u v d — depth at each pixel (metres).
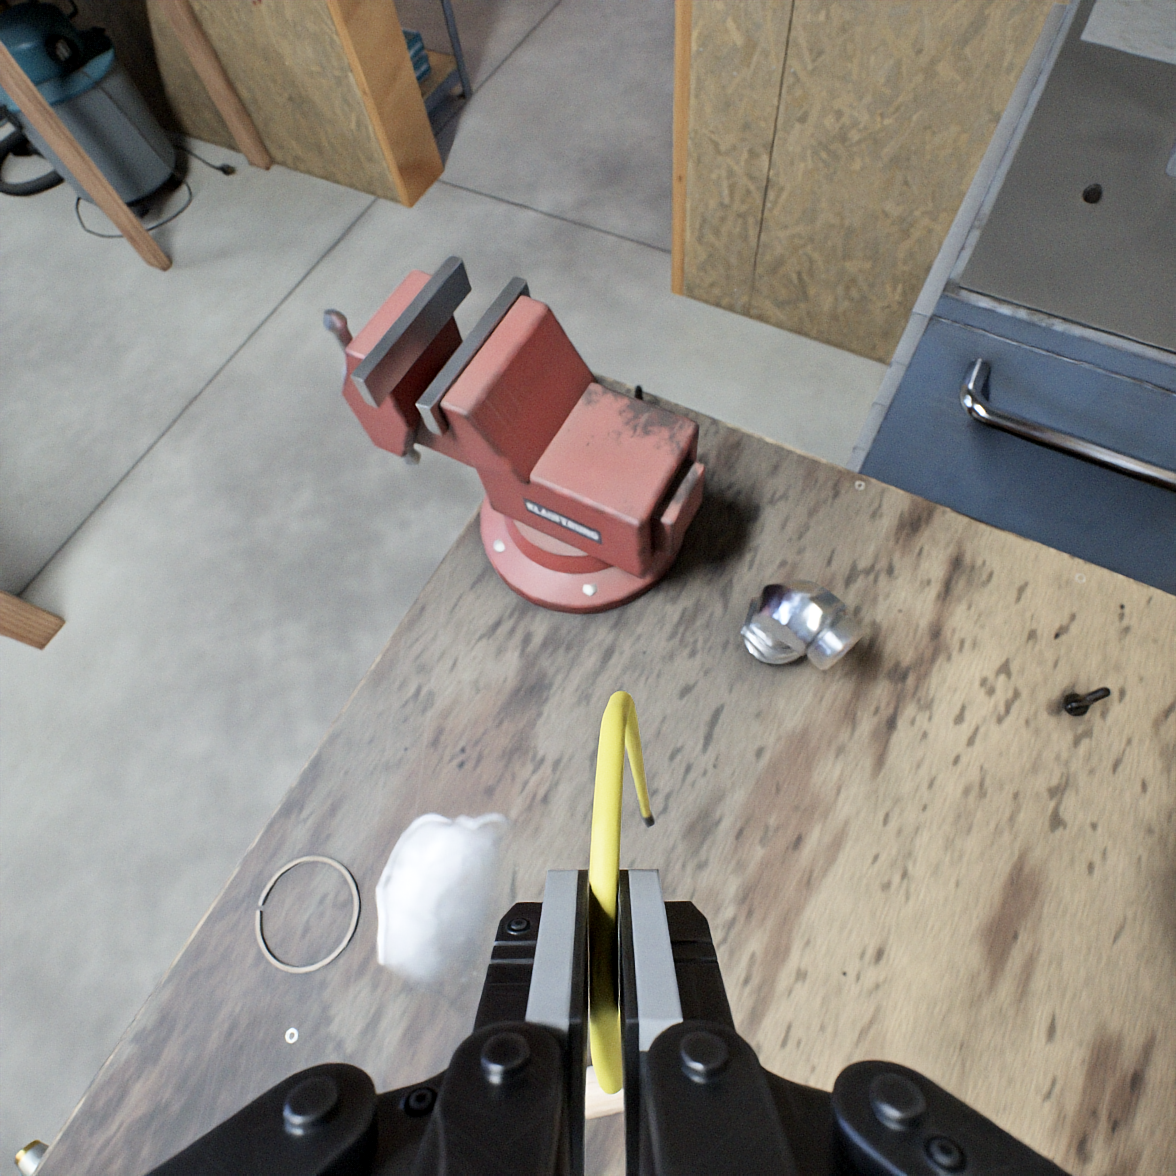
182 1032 0.495
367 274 2.118
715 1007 0.086
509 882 0.519
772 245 1.675
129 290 2.186
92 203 2.259
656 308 1.959
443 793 0.550
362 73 1.853
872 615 0.580
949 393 0.784
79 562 1.775
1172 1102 0.429
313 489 1.804
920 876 0.496
